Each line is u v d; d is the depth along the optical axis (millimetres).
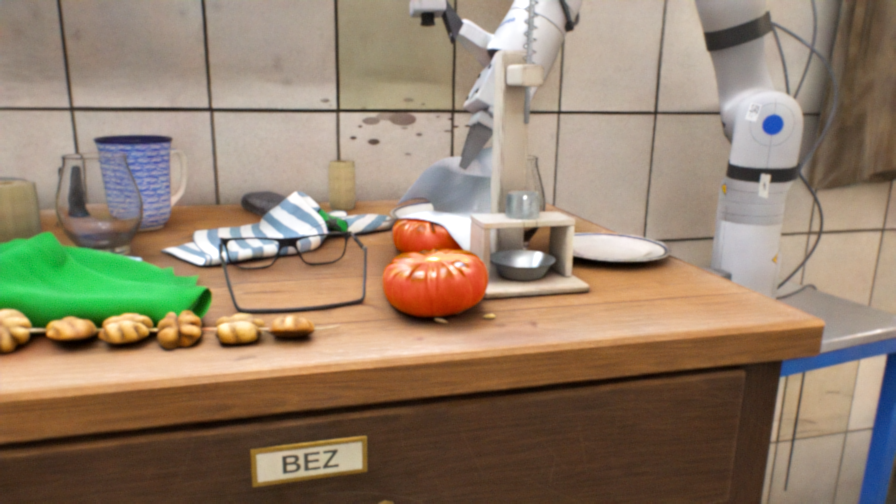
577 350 524
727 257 997
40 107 1001
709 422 579
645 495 580
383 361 486
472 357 502
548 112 1218
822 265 1465
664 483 582
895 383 1010
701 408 573
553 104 1209
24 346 498
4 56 969
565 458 548
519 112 673
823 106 1305
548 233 915
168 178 890
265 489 484
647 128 1271
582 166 1254
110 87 1015
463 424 514
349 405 486
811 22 1310
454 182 821
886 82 1325
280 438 477
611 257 747
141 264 627
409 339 525
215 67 1047
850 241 1469
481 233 644
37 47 977
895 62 1315
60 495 446
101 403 437
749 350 570
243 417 468
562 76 1202
